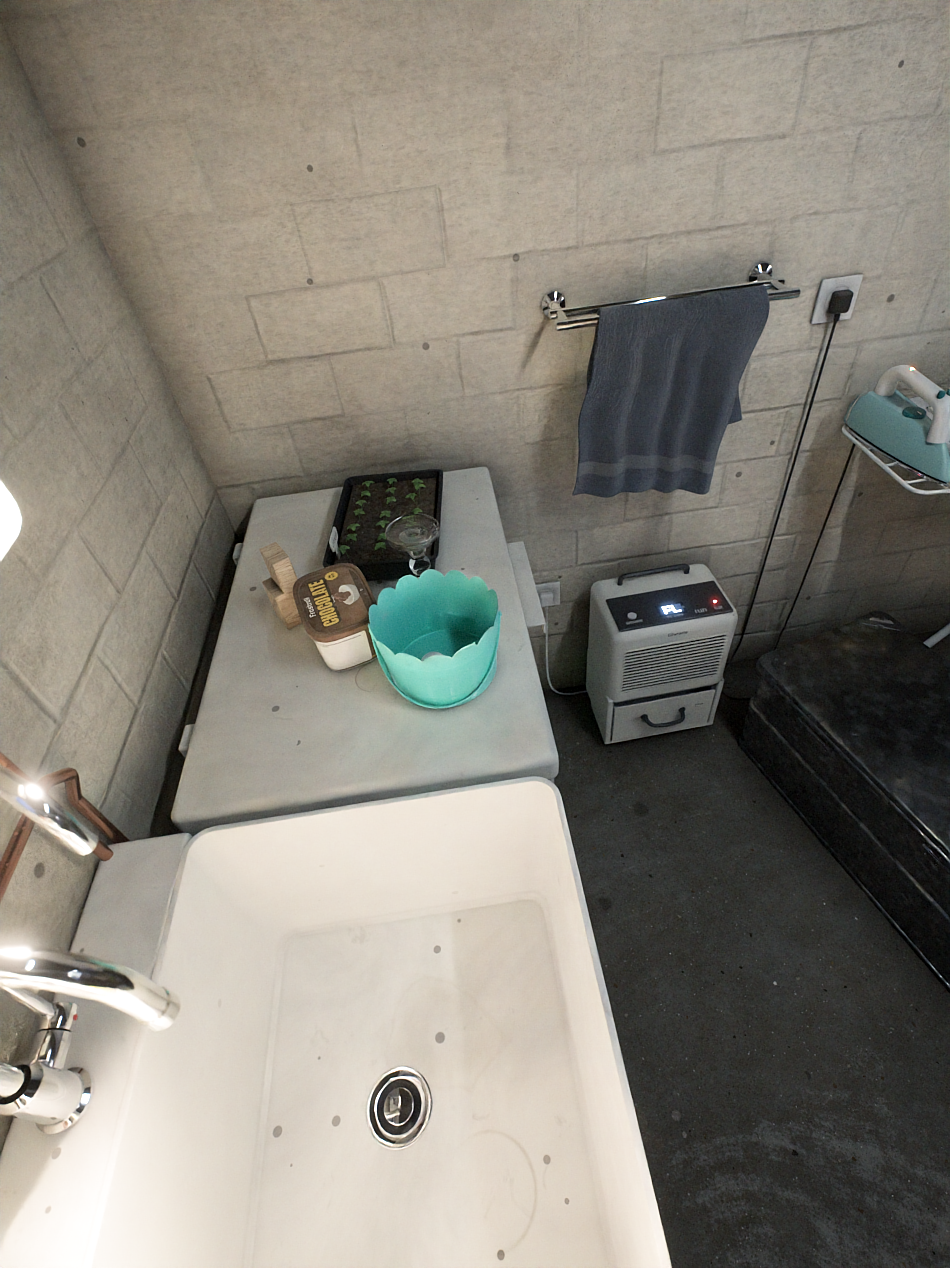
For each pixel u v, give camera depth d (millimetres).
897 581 1872
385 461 1393
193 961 753
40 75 902
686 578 1619
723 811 1677
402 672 879
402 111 979
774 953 1423
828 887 1514
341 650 956
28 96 895
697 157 1069
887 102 1048
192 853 794
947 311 1312
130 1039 641
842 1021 1319
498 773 851
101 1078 619
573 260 1157
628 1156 575
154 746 972
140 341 1130
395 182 1042
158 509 1102
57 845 728
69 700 788
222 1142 741
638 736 1811
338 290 1143
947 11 976
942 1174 1140
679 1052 1306
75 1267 523
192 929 763
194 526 1243
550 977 929
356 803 859
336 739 902
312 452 1357
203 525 1288
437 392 1298
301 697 965
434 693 896
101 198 1009
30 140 884
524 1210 751
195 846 798
